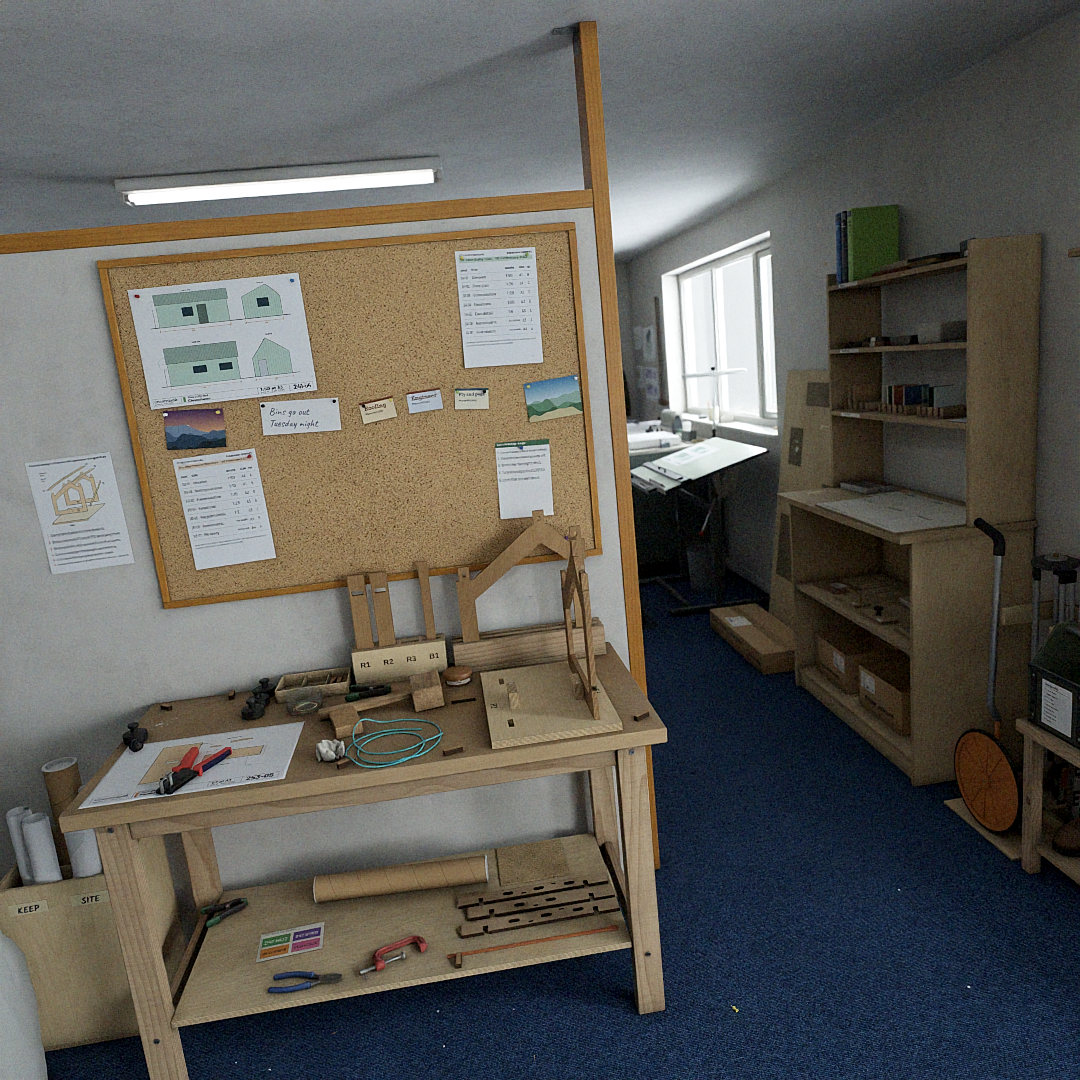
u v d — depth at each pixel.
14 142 2.609
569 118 2.946
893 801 2.821
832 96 2.996
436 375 2.209
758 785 3.006
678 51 2.384
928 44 2.536
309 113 2.610
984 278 2.588
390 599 2.318
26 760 2.273
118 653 2.250
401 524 2.271
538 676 2.150
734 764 3.171
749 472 5.334
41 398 2.107
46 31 1.863
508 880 2.262
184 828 1.797
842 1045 1.878
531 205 2.167
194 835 2.265
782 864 2.543
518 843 2.506
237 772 1.817
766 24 2.245
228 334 2.122
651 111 2.959
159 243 2.075
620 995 2.088
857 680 3.471
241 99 2.424
